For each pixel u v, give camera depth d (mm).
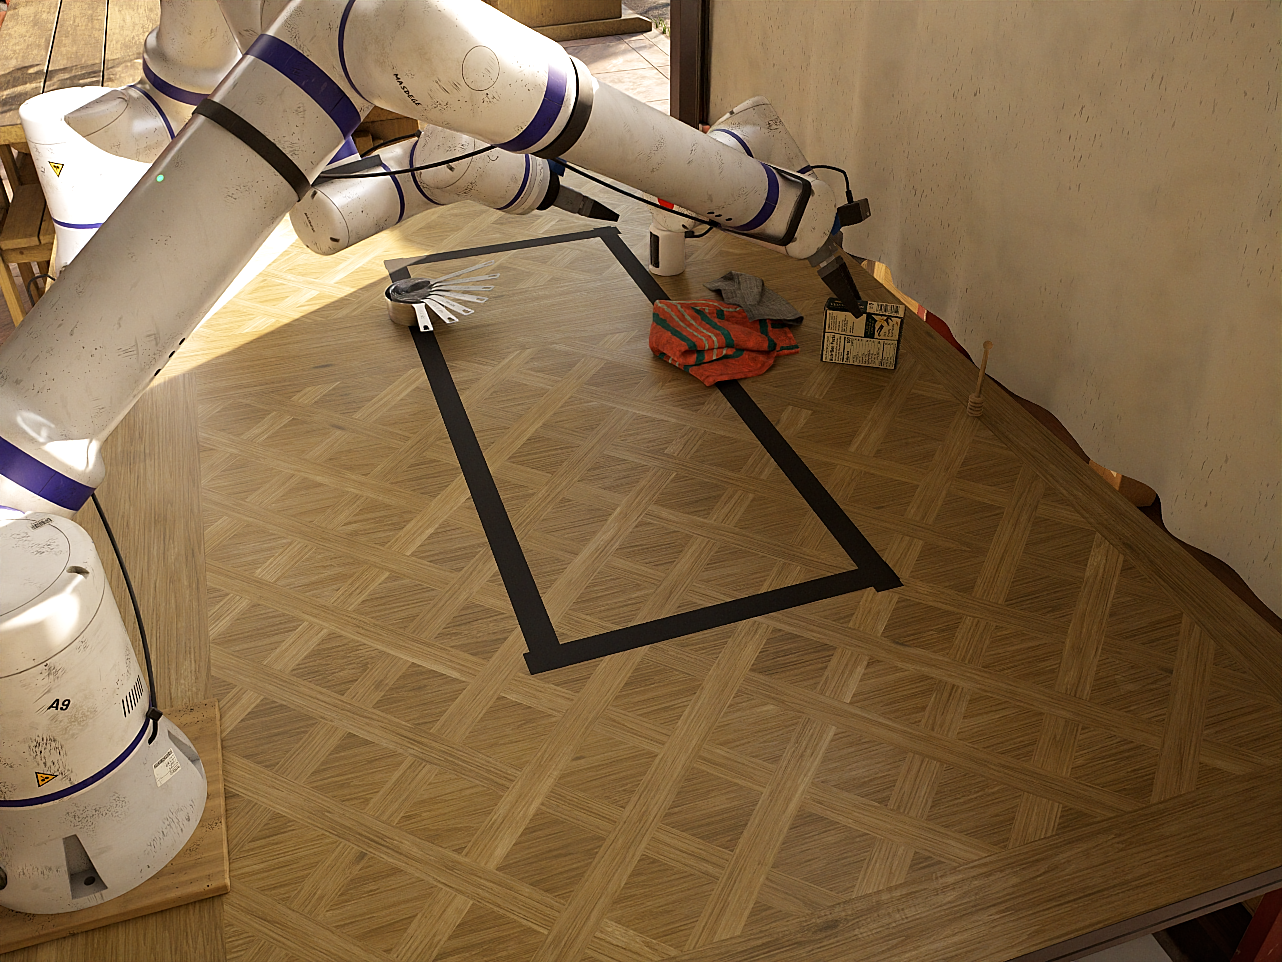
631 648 1211
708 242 2025
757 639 1220
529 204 1637
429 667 1193
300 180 1075
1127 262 1346
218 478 1470
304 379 1666
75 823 926
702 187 1303
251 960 929
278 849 1015
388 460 1497
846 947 931
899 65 1762
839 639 1218
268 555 1344
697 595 1277
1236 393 1224
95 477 1039
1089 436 1473
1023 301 1546
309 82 1048
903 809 1040
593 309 1828
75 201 1780
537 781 1072
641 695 1157
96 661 886
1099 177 1381
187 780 1012
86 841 934
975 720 1124
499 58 1010
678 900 968
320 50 1049
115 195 1795
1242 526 1273
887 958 923
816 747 1100
